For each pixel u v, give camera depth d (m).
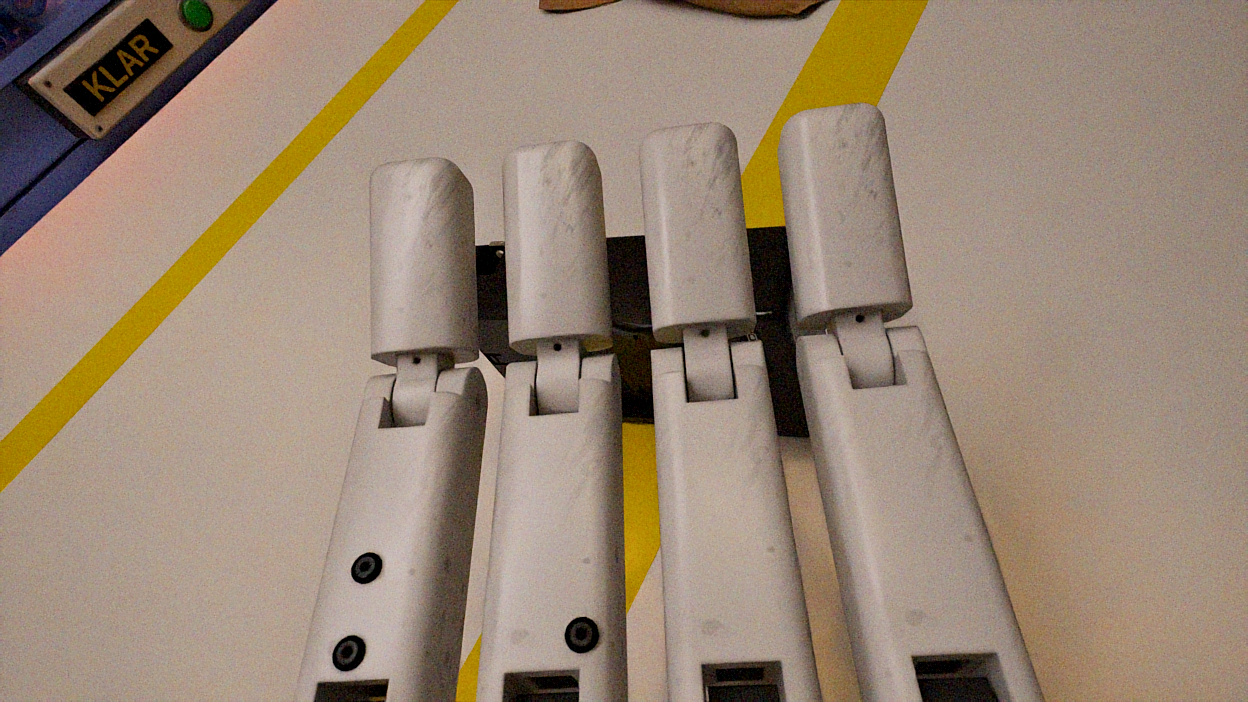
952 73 0.221
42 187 0.593
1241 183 0.165
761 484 0.078
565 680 0.079
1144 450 0.140
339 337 0.259
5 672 0.221
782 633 0.069
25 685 0.215
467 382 0.094
